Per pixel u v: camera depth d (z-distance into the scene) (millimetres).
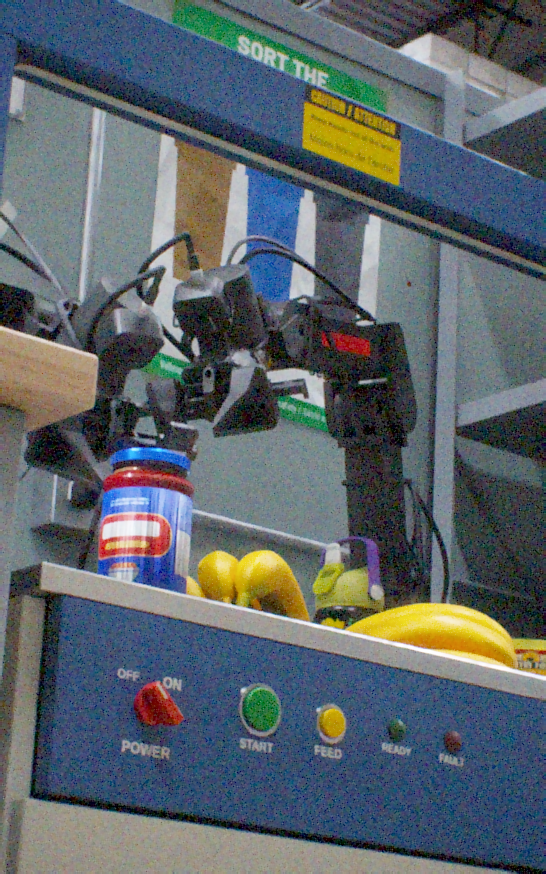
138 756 1519
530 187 2335
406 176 2215
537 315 2989
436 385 2828
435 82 2945
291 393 1908
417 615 1920
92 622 1517
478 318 2911
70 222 2501
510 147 2875
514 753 1757
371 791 1650
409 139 2229
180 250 2598
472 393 2874
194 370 1941
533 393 2654
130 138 2585
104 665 1516
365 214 2812
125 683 1524
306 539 2607
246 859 1561
